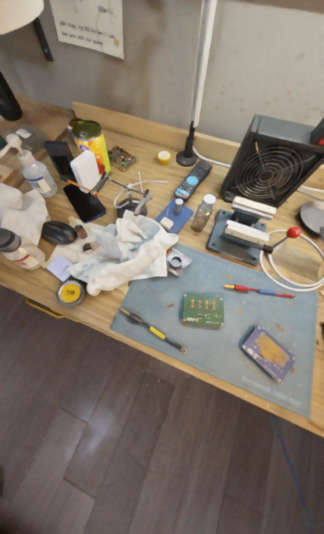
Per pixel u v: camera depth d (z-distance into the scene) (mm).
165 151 529
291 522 807
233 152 498
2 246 325
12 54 530
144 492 845
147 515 817
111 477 865
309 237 437
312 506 826
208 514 818
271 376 325
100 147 438
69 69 505
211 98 437
